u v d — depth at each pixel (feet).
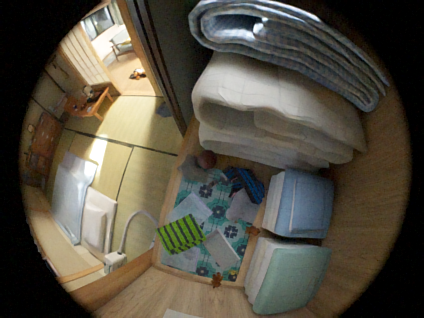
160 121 5.611
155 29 0.803
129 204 4.604
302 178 1.538
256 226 2.111
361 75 0.589
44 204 3.545
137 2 0.407
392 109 0.484
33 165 3.226
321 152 1.451
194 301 1.216
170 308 0.940
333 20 0.941
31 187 3.106
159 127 5.524
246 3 0.539
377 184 0.798
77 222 3.771
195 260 1.937
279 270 1.106
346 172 1.460
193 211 2.182
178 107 2.053
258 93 1.000
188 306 1.075
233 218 2.053
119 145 5.310
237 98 1.035
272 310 0.908
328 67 0.778
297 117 0.994
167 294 1.219
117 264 3.225
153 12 0.616
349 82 0.751
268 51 0.907
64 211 3.928
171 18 0.886
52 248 1.715
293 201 1.517
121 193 4.715
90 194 4.389
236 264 1.916
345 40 0.394
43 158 4.749
